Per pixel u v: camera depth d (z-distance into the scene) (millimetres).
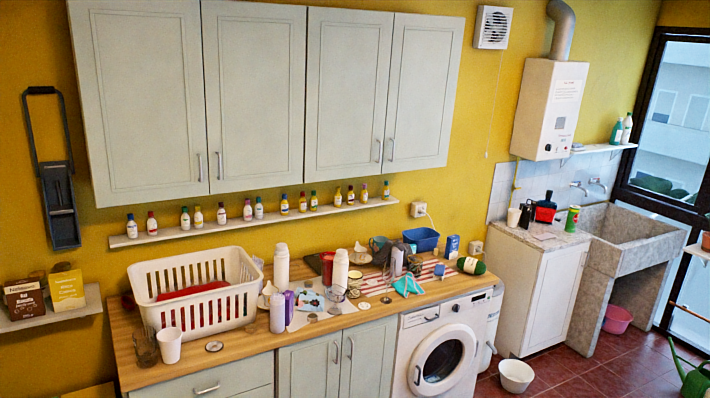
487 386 3032
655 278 3564
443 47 2207
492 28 2675
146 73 1636
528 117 2955
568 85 2866
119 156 1682
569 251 3038
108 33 1543
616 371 3237
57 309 1880
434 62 2210
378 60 2059
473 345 2577
